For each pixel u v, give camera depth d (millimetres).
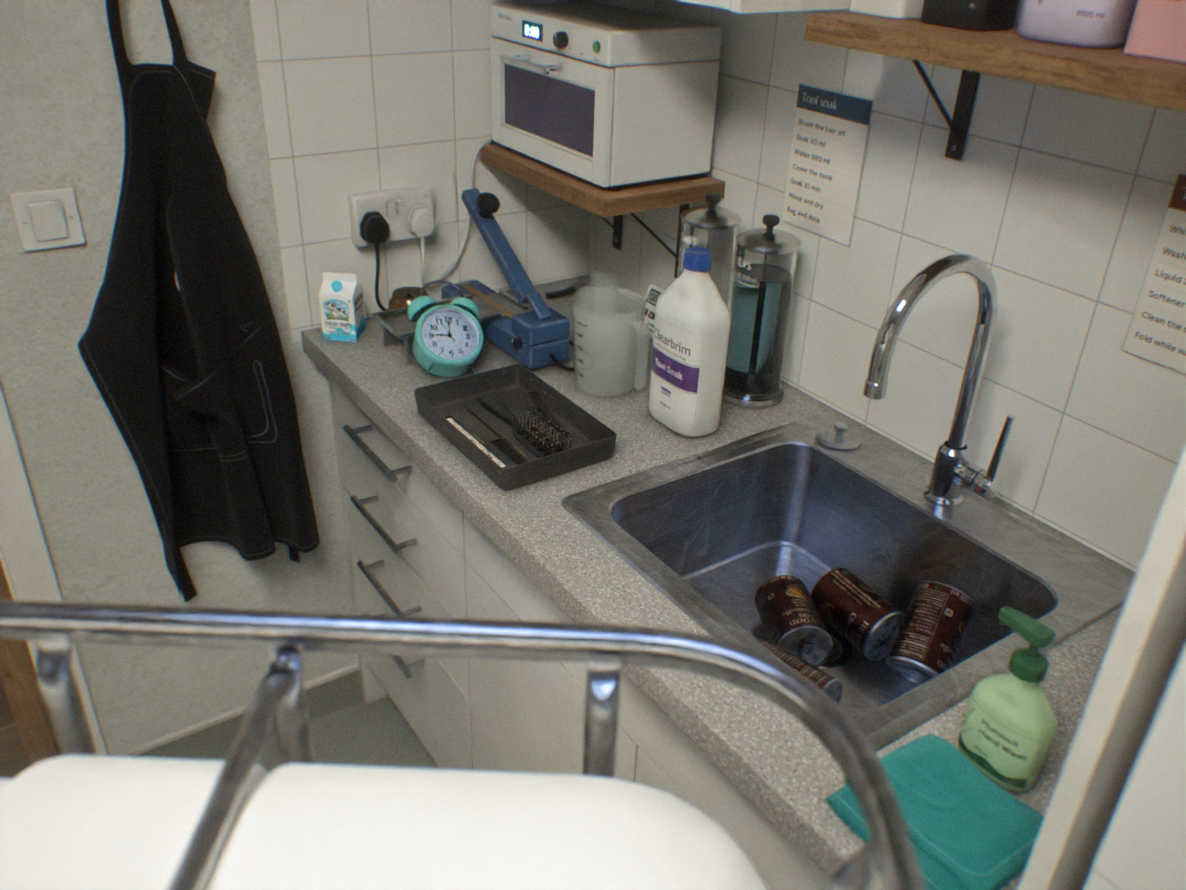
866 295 1483
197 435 1711
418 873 545
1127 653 604
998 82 1223
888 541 1400
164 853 551
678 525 1426
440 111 1762
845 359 1551
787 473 1512
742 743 963
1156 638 602
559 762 1414
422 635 672
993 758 919
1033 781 916
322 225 1729
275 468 1752
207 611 676
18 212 1451
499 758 1614
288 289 1743
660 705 1050
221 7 1495
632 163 1573
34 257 1496
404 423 1501
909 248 1397
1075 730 995
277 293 1736
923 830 868
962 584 1309
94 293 1566
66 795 588
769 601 1334
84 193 1498
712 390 1461
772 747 960
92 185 1499
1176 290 1106
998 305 1302
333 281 1732
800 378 1646
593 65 1503
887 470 1427
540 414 1528
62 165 1465
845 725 605
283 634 673
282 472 1746
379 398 1570
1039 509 1329
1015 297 1278
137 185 1482
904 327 1439
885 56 1349
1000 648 1096
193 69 1474
